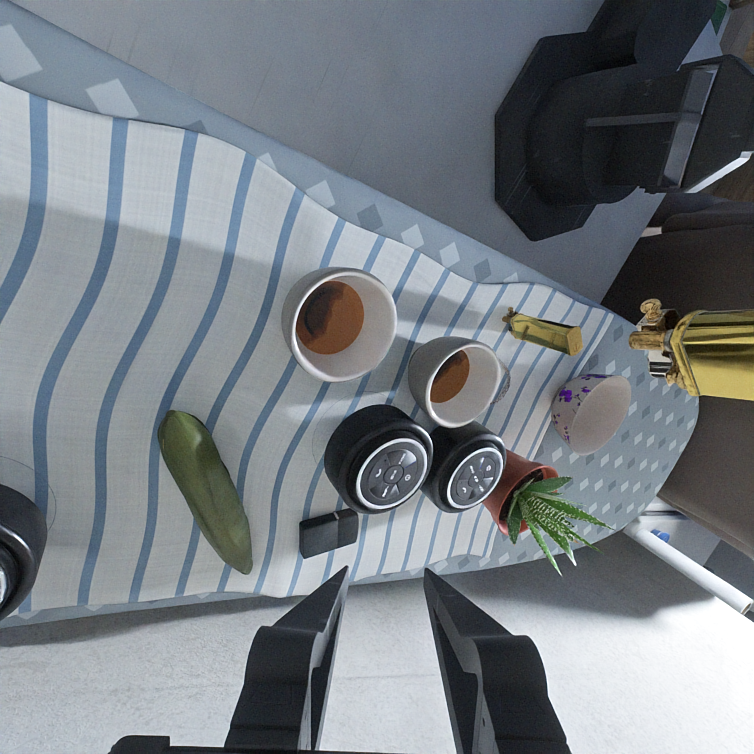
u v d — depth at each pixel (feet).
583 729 1.557
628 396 1.557
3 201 0.703
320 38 1.149
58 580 0.998
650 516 4.007
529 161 1.562
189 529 1.108
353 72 1.218
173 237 0.834
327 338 0.969
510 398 1.503
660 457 2.296
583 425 1.658
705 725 1.798
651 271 2.973
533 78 1.456
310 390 1.114
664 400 2.060
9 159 0.688
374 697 1.388
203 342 0.940
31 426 0.847
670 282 2.833
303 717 0.385
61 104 0.689
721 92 1.169
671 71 1.536
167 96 0.753
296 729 0.369
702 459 2.668
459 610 0.528
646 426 2.079
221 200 0.848
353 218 0.990
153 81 0.742
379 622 1.700
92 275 0.797
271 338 1.009
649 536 3.762
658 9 1.407
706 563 9.378
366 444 1.062
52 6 0.910
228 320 0.946
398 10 1.211
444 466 1.179
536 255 1.820
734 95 1.149
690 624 2.525
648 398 1.978
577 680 1.775
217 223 0.860
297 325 0.921
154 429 0.962
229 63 1.079
